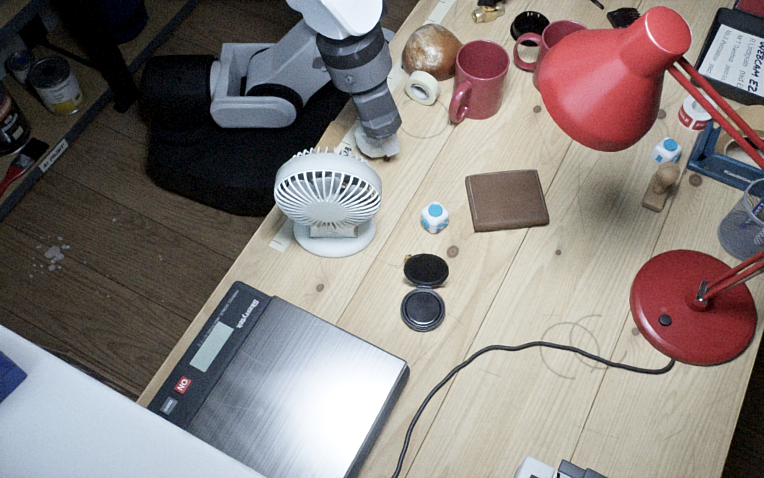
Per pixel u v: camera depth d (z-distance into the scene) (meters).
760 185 1.013
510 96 1.193
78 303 1.822
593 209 1.087
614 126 0.722
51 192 1.983
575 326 0.995
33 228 1.927
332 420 0.878
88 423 0.648
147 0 2.178
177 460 0.632
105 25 1.897
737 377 0.960
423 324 0.984
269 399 0.891
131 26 2.039
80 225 1.932
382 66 0.968
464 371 0.963
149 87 1.737
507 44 1.250
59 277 1.857
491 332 0.990
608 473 0.899
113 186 1.993
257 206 1.870
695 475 0.898
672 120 1.170
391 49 1.243
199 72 1.733
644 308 0.988
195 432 0.871
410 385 0.954
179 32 2.276
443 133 1.155
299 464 0.853
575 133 0.736
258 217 1.947
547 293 1.019
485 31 1.264
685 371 0.964
